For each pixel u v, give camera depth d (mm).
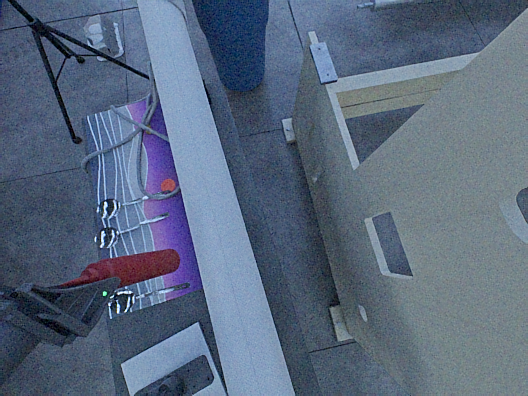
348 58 1551
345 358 1101
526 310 286
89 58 1585
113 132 756
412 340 557
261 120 1440
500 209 293
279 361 467
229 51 1169
